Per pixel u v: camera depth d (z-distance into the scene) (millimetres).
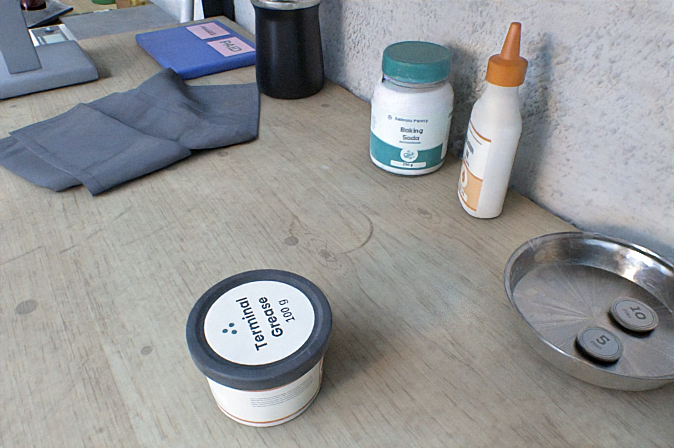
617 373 262
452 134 510
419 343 320
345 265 376
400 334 325
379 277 366
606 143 375
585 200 407
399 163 460
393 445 267
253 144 519
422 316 337
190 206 434
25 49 601
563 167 414
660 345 304
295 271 371
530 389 294
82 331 327
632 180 368
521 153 445
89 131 521
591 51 361
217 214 425
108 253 386
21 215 424
